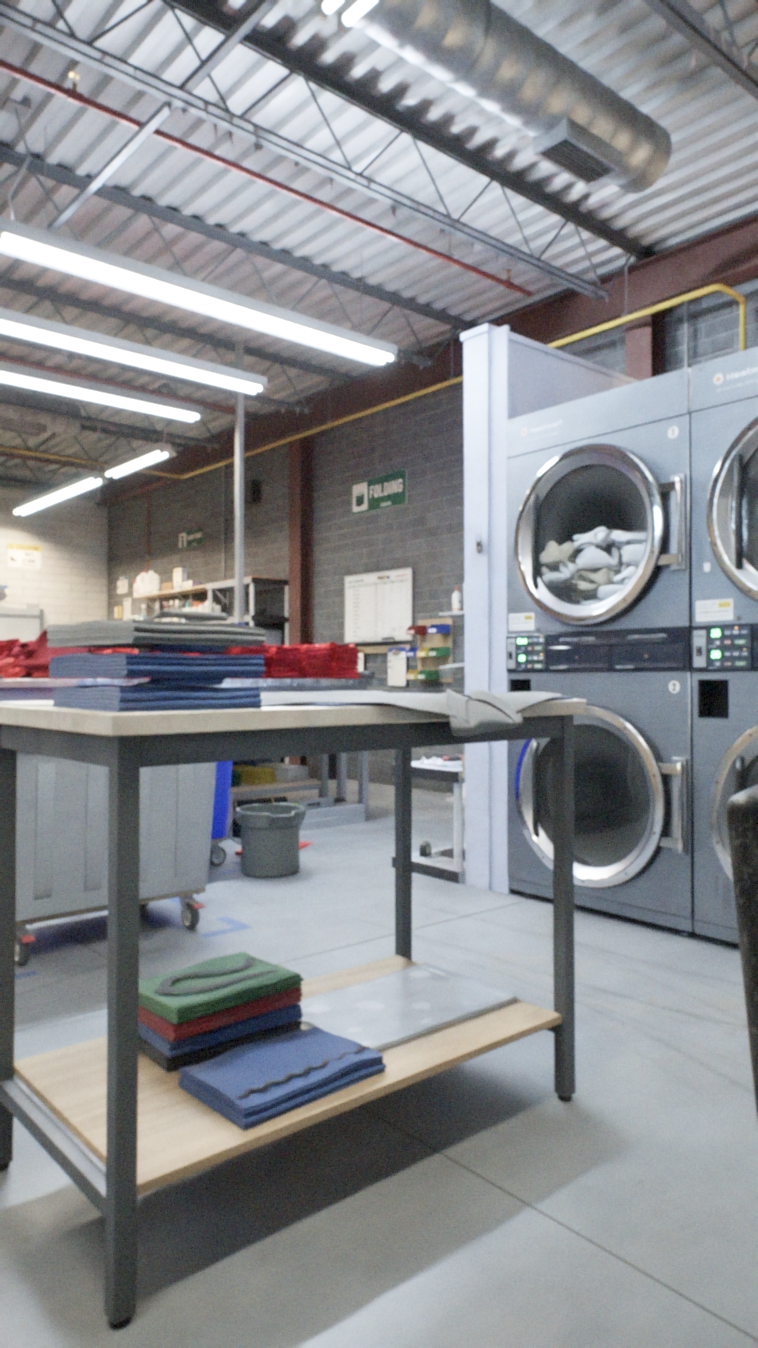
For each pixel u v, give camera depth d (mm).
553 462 3550
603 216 5100
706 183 4766
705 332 5383
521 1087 2017
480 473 3913
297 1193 1608
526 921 3372
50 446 10314
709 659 3076
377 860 4484
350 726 1566
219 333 6832
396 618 7479
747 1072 2097
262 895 3774
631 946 3063
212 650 1396
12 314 5121
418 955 2963
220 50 3202
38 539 11368
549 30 3642
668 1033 2322
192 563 10206
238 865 4371
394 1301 1333
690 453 3159
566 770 1956
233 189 4877
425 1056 1737
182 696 1353
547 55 3518
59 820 2917
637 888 3292
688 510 3149
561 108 3656
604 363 5934
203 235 5221
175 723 1319
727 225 5278
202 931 3246
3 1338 1265
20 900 2846
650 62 3832
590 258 5678
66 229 5247
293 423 8495
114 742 1290
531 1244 1465
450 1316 1303
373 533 7745
